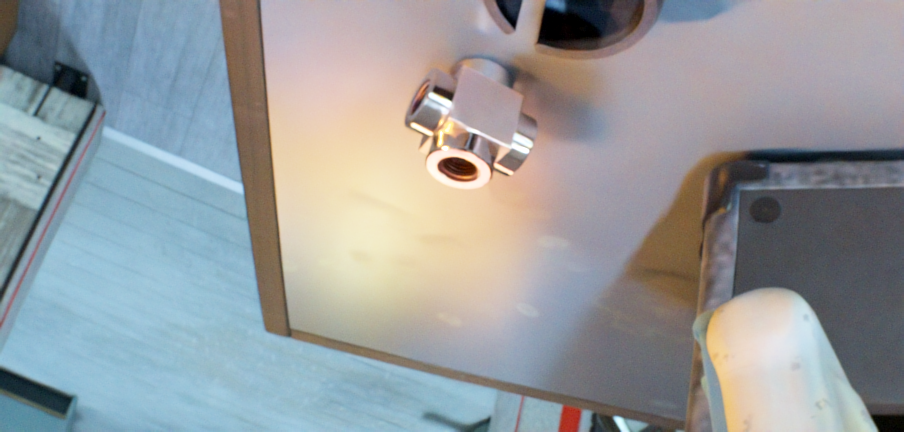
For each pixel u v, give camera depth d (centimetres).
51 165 182.8
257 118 39.6
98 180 227.0
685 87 32.7
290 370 302.1
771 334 9.5
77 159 191.6
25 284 182.8
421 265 47.0
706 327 10.3
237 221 228.3
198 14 168.2
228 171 210.3
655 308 45.7
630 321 47.3
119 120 202.6
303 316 55.0
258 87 37.8
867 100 31.1
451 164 33.1
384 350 56.5
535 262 44.5
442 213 42.7
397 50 34.3
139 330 304.5
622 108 34.4
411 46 34.0
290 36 34.9
